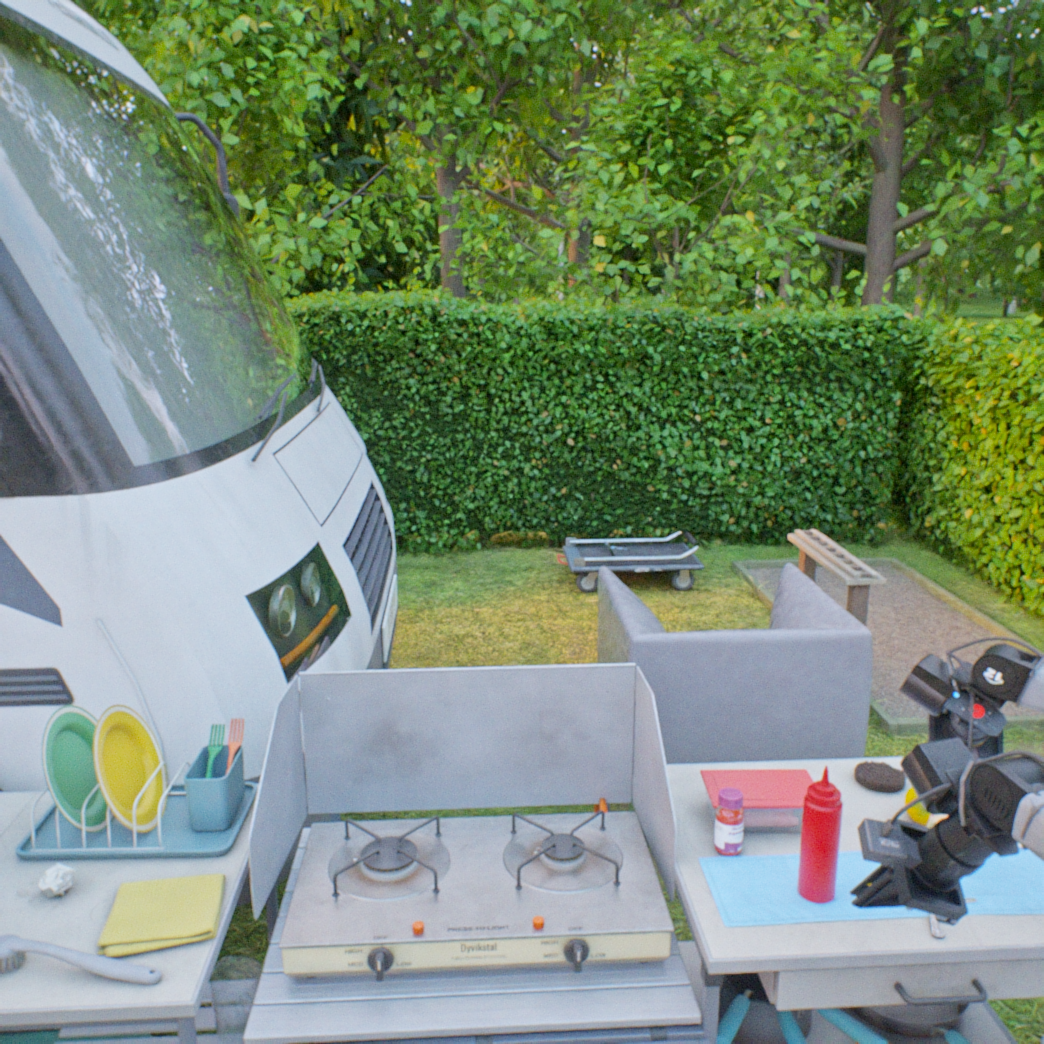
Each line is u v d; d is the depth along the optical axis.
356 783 1.753
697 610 4.990
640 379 5.654
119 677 1.855
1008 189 8.188
